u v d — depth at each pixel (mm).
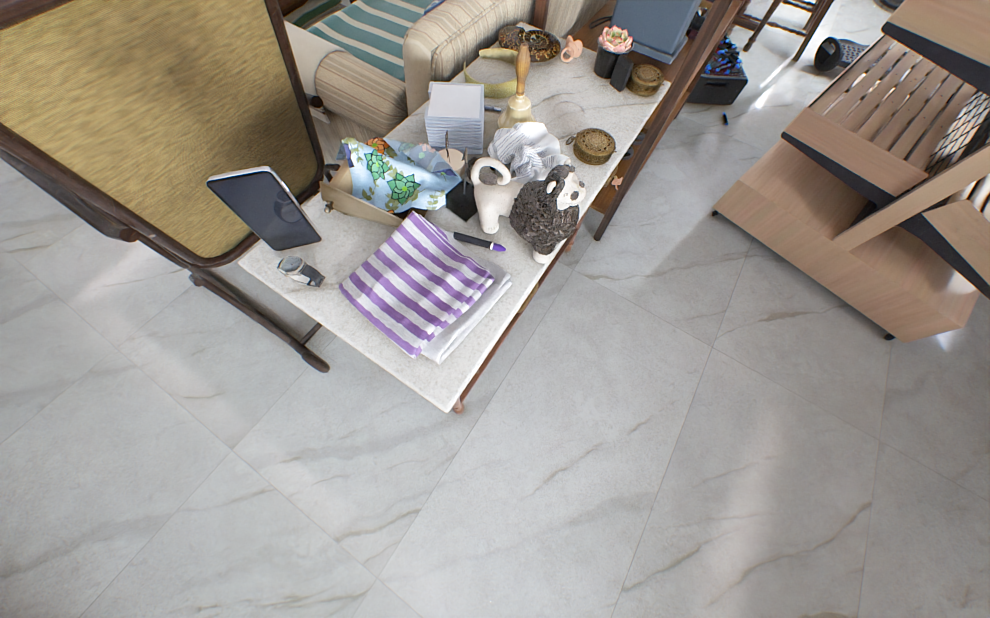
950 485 1153
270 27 670
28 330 1240
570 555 1023
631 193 1652
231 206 464
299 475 1081
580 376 1257
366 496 1065
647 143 1045
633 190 1661
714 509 1091
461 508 1062
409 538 1023
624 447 1159
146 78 553
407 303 524
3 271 1334
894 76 1317
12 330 1237
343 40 1336
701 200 1653
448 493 1078
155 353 1225
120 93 538
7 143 461
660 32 1085
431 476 1096
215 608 936
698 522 1074
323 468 1092
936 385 1302
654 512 1080
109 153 579
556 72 815
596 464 1132
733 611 983
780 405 1243
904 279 1225
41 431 1102
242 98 719
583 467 1127
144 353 1223
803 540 1066
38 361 1195
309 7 1831
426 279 542
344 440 1130
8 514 1005
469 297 531
